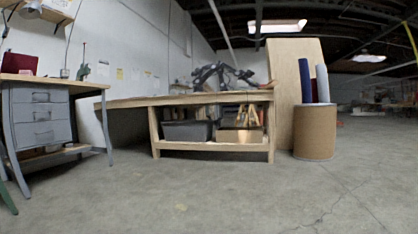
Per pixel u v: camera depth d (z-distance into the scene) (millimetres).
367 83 12438
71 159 1389
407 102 3874
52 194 677
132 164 1407
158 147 1574
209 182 1033
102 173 1137
